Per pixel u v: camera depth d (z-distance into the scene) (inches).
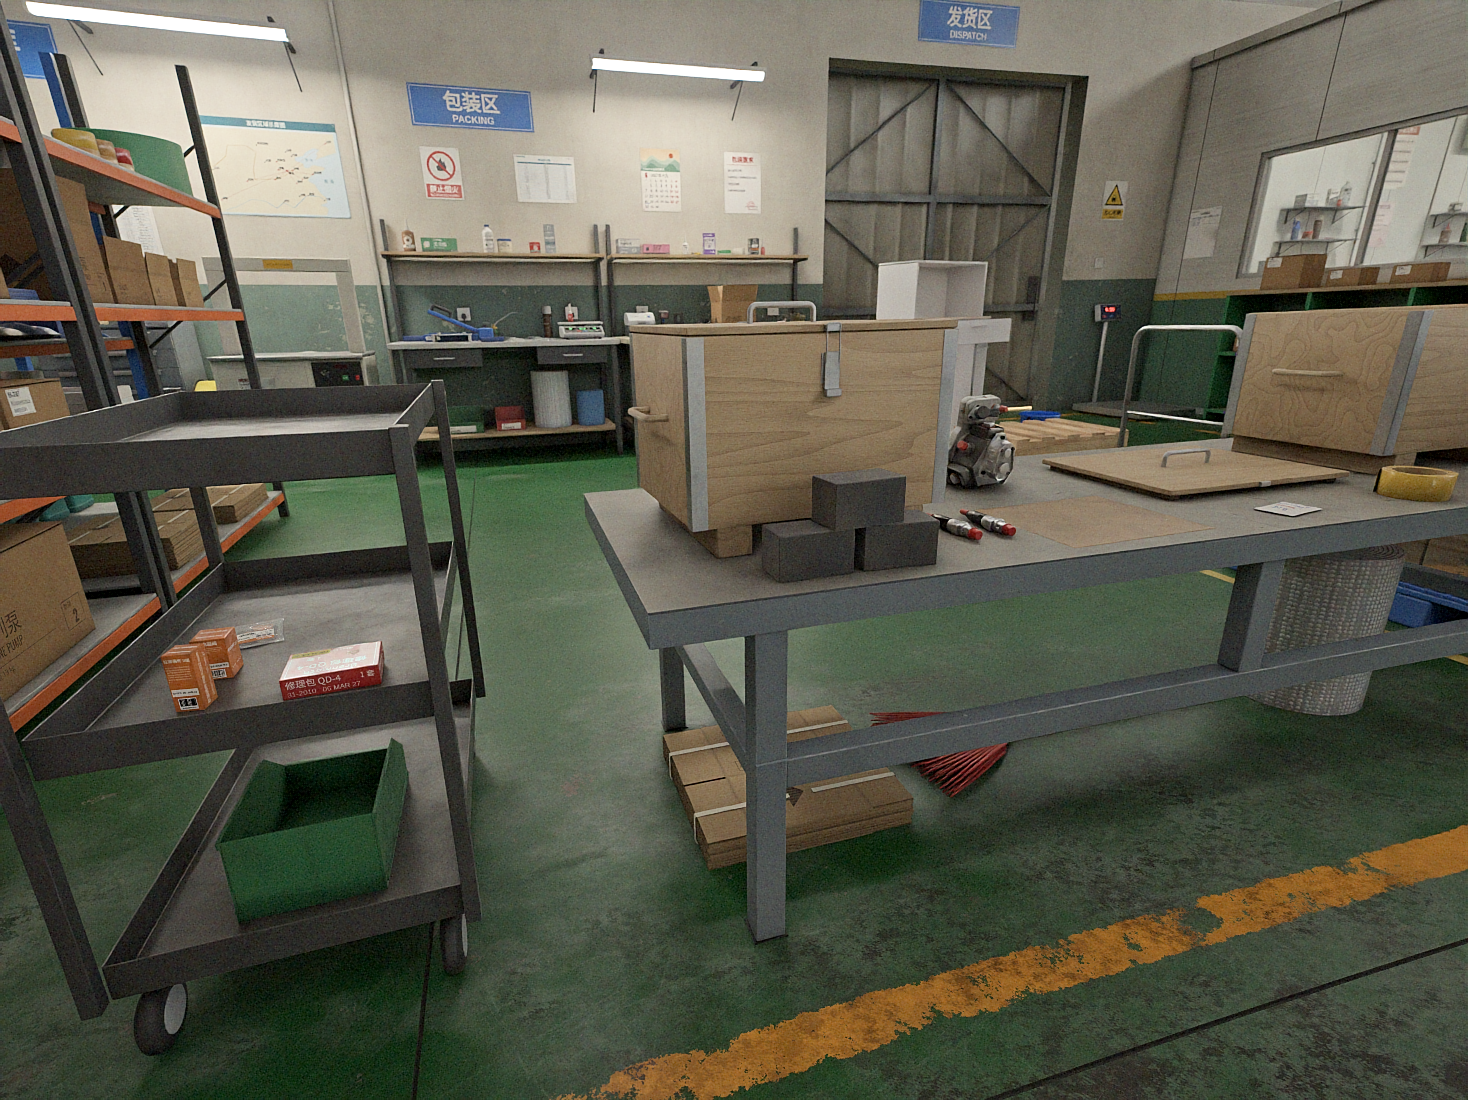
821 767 43.94
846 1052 39.73
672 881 51.65
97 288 94.76
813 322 49.45
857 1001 42.58
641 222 218.96
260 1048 40.85
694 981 43.99
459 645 89.98
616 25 202.57
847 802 55.87
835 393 44.10
